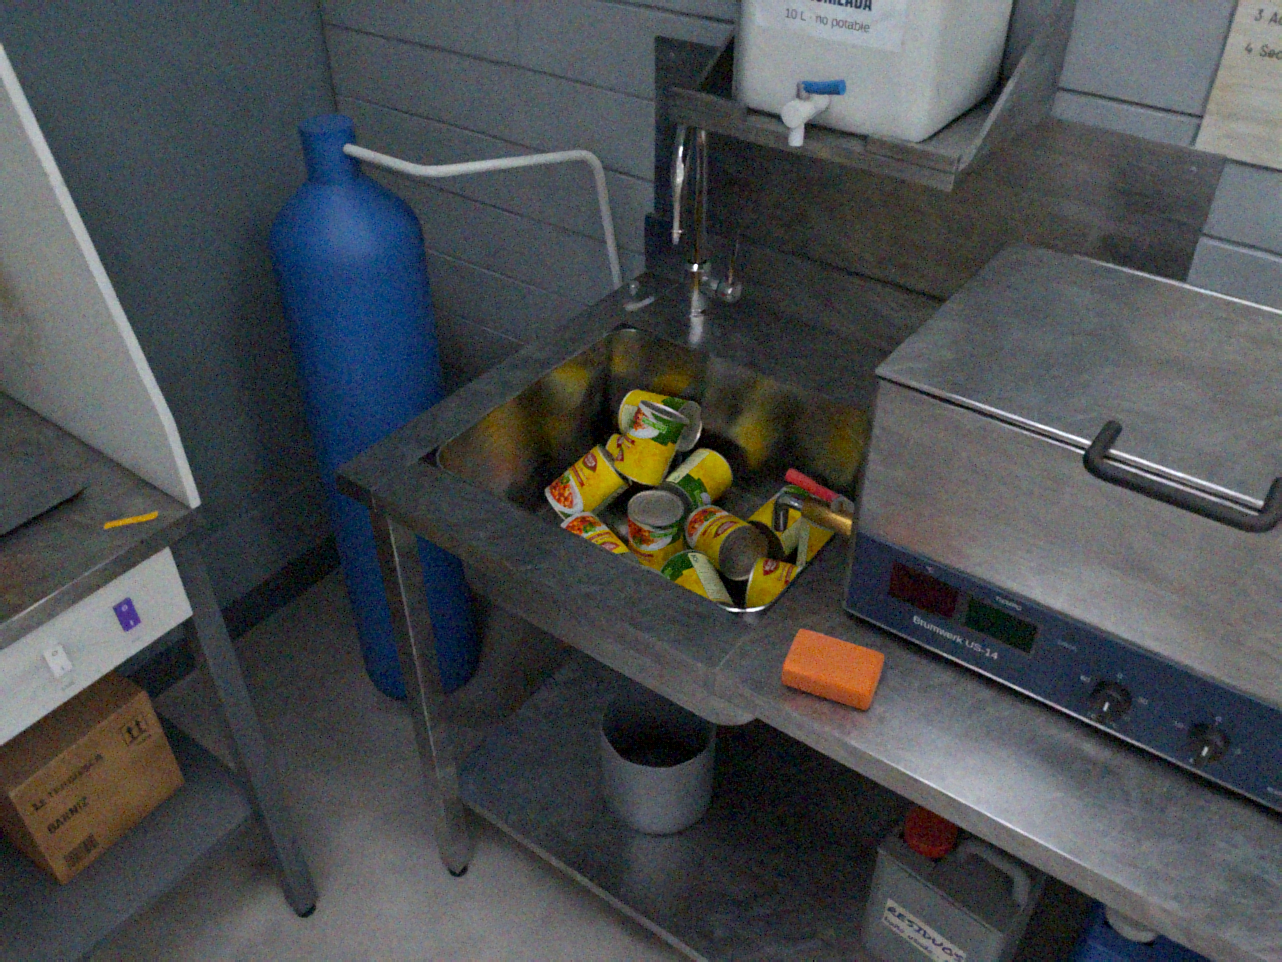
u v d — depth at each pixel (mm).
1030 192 1347
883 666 1098
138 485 1336
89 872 1581
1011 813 960
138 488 1331
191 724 2179
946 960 1435
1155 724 969
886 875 1442
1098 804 967
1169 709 952
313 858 1939
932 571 1036
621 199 1758
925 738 1026
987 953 1370
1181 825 949
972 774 993
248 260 2030
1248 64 1136
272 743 2142
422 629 1537
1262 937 865
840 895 1640
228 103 1875
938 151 1081
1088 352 985
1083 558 932
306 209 1617
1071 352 985
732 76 1320
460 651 2189
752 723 1901
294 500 2354
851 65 1124
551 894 1883
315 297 1644
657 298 1708
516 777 1812
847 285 1561
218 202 1932
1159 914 895
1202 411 910
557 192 1835
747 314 1667
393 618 1525
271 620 2410
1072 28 1227
